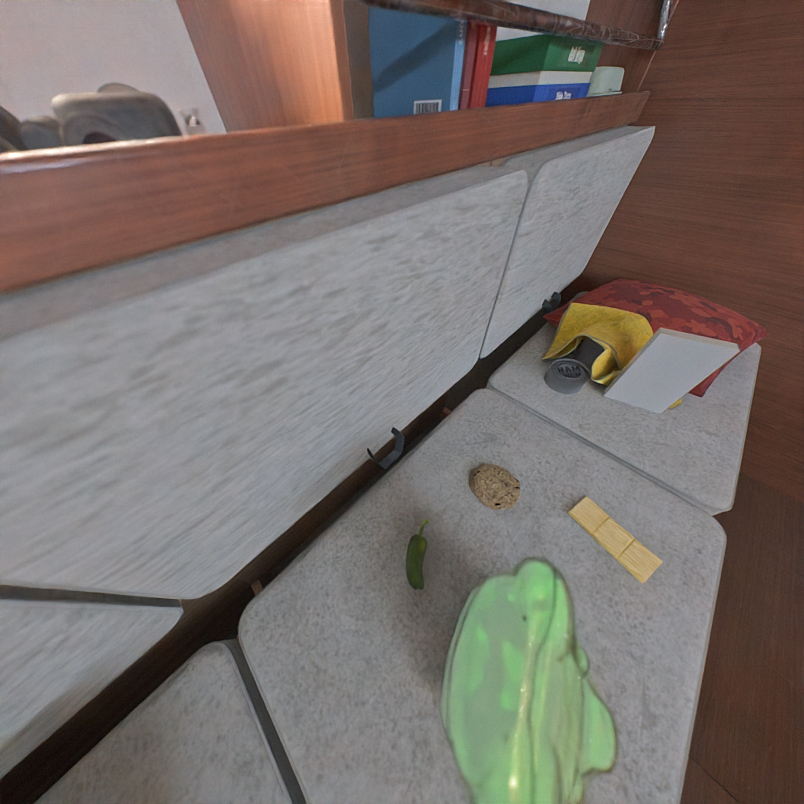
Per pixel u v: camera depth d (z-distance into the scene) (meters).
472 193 0.299
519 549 0.416
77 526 0.184
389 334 0.315
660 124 0.661
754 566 0.758
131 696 0.470
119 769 0.293
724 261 0.707
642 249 0.805
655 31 0.588
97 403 0.155
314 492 0.397
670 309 0.626
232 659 0.353
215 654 0.354
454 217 0.295
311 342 0.242
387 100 0.386
